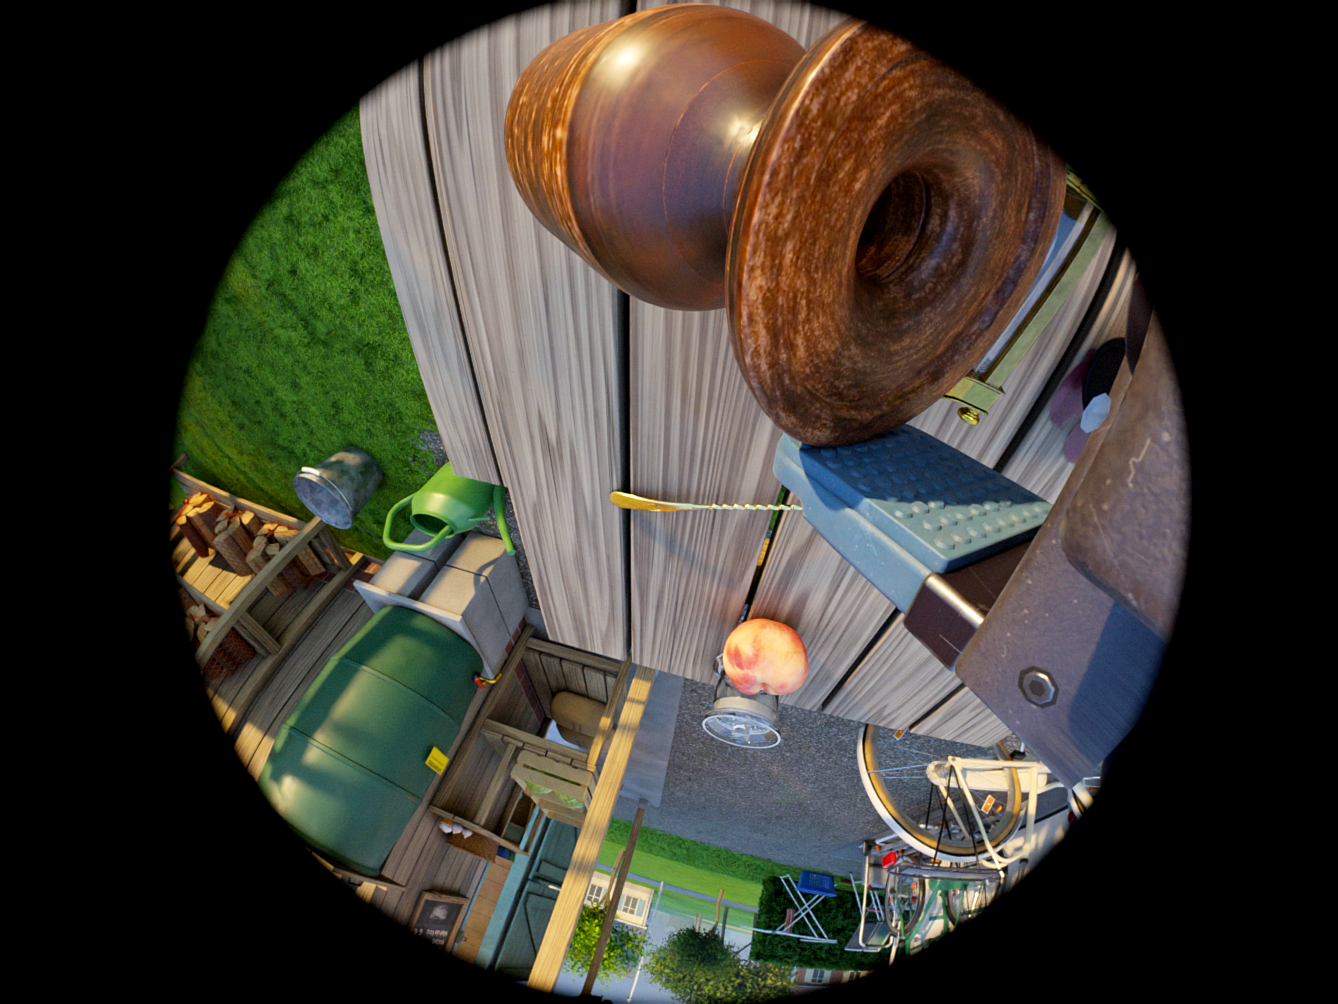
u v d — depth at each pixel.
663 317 0.309
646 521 0.458
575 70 0.086
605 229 0.099
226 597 2.129
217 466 2.266
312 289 1.260
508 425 0.414
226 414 1.869
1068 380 0.261
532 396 0.384
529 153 0.114
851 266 0.065
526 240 0.293
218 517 2.069
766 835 4.680
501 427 0.418
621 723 1.942
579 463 0.424
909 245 0.079
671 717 2.790
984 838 1.359
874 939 4.335
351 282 1.213
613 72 0.079
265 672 1.834
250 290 1.316
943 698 0.564
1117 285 0.216
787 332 0.061
